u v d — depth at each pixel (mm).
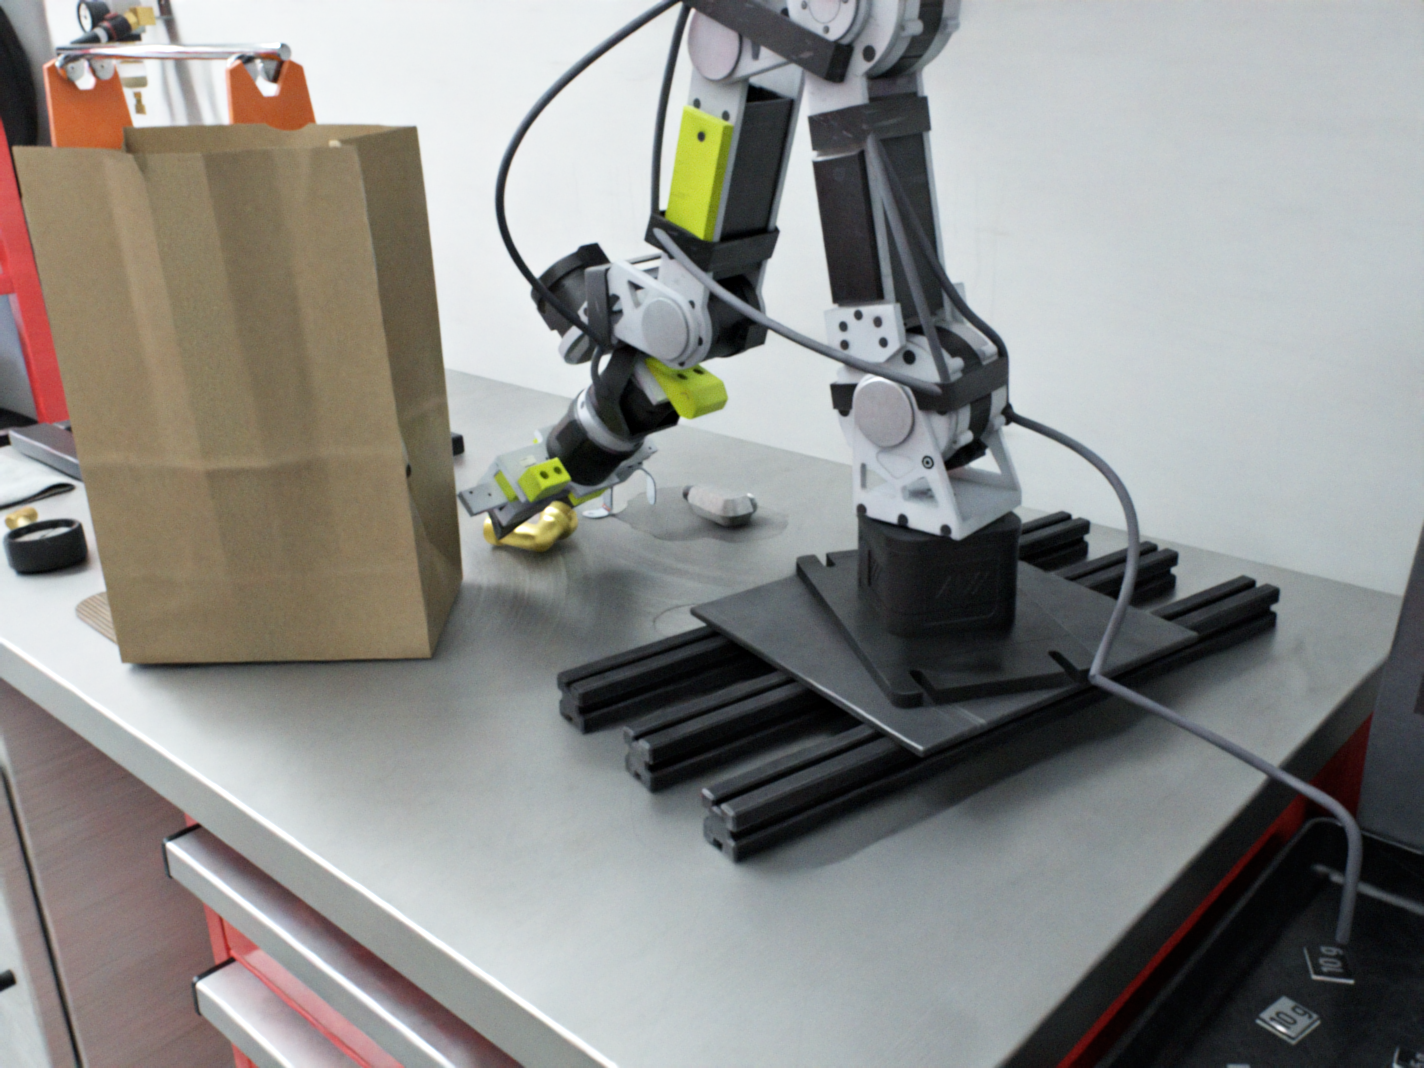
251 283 794
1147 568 936
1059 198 1037
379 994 716
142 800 1171
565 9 1343
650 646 839
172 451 837
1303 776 778
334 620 889
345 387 833
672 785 744
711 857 680
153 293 793
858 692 761
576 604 978
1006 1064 546
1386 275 894
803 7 727
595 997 587
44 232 798
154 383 821
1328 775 857
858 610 841
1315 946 708
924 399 755
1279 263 939
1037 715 780
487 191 1513
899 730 720
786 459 1276
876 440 783
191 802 791
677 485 1217
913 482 838
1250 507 1005
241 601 879
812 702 786
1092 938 612
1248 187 938
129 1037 1216
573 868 675
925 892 647
